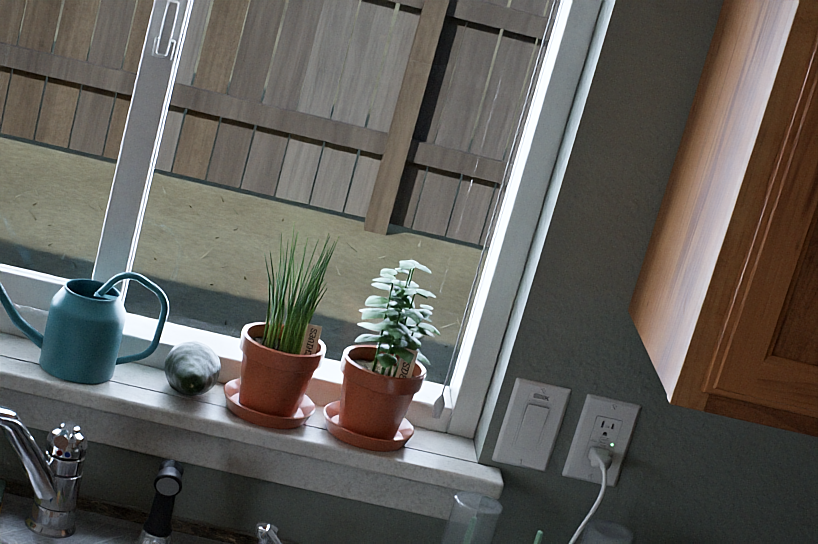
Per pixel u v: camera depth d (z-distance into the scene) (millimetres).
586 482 2208
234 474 2182
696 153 1988
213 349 2223
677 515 2229
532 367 2155
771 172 1770
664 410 2182
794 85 1745
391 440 2134
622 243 2110
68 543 2051
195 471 2178
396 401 2129
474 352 2222
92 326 2075
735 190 1791
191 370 2099
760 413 1857
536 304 2130
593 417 2174
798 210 1765
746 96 1839
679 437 2194
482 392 2240
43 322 2183
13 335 2185
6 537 2023
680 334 1881
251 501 2194
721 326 1819
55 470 2032
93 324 2075
